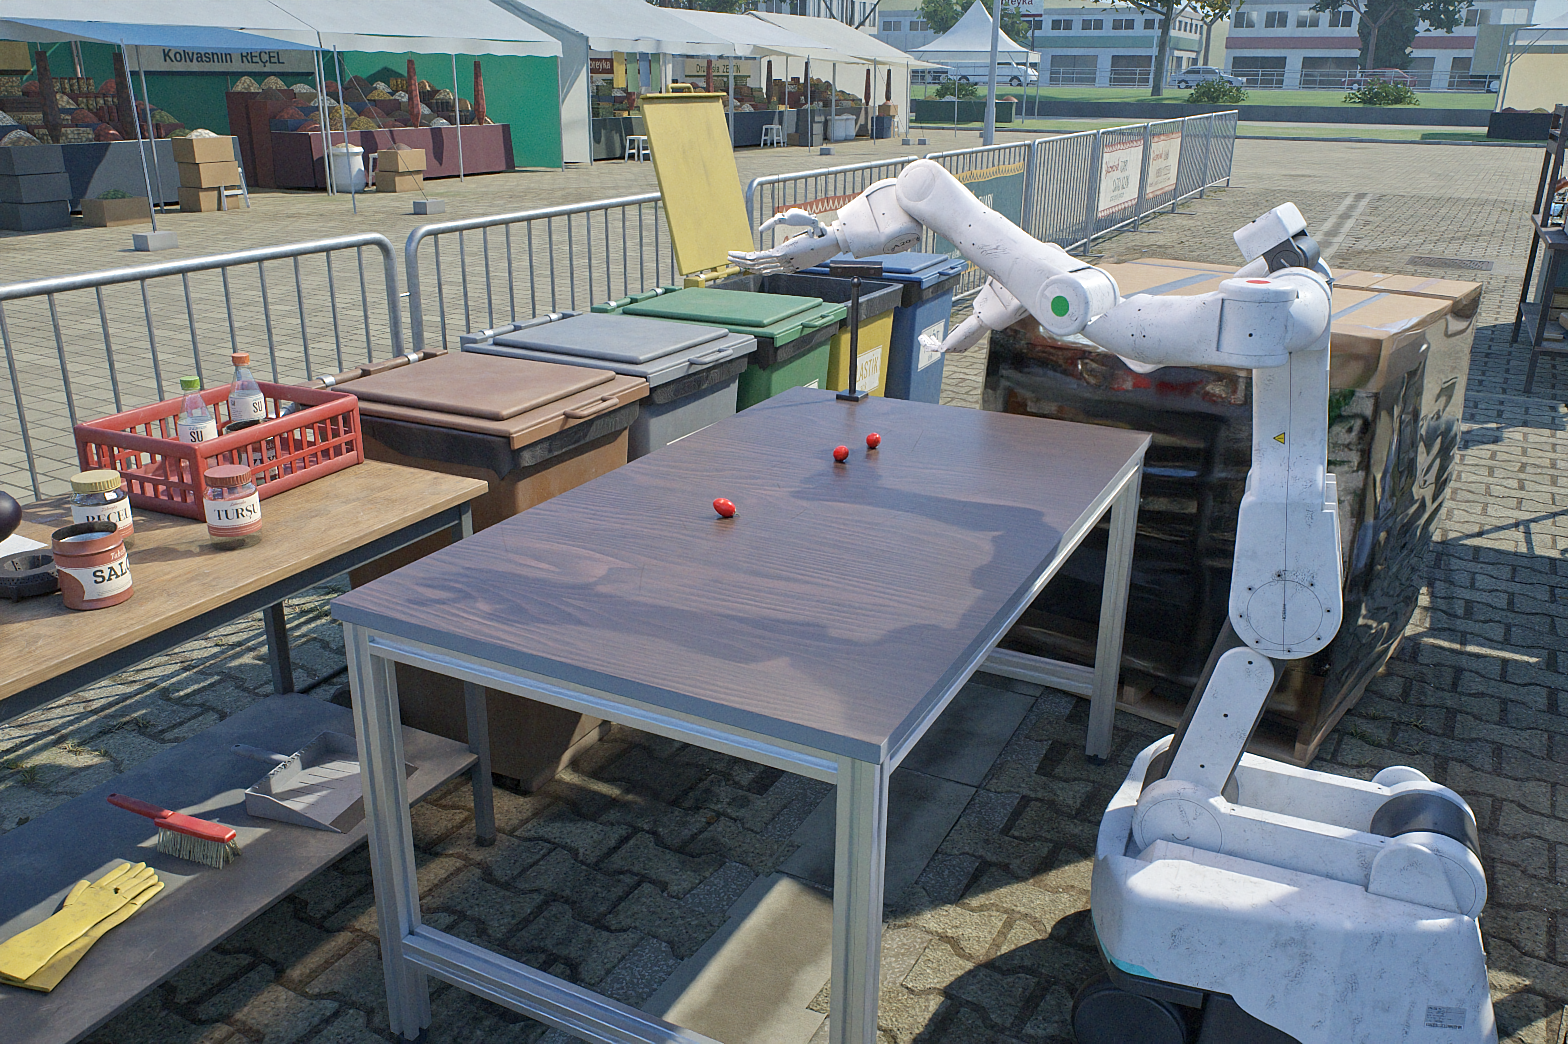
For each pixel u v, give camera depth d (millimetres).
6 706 1628
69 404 2866
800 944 2351
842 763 1488
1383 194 17797
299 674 3365
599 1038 1845
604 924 2398
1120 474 2473
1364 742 3083
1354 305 2952
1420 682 3388
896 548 2042
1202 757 1995
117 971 1932
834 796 2826
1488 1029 1848
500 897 2467
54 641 1705
